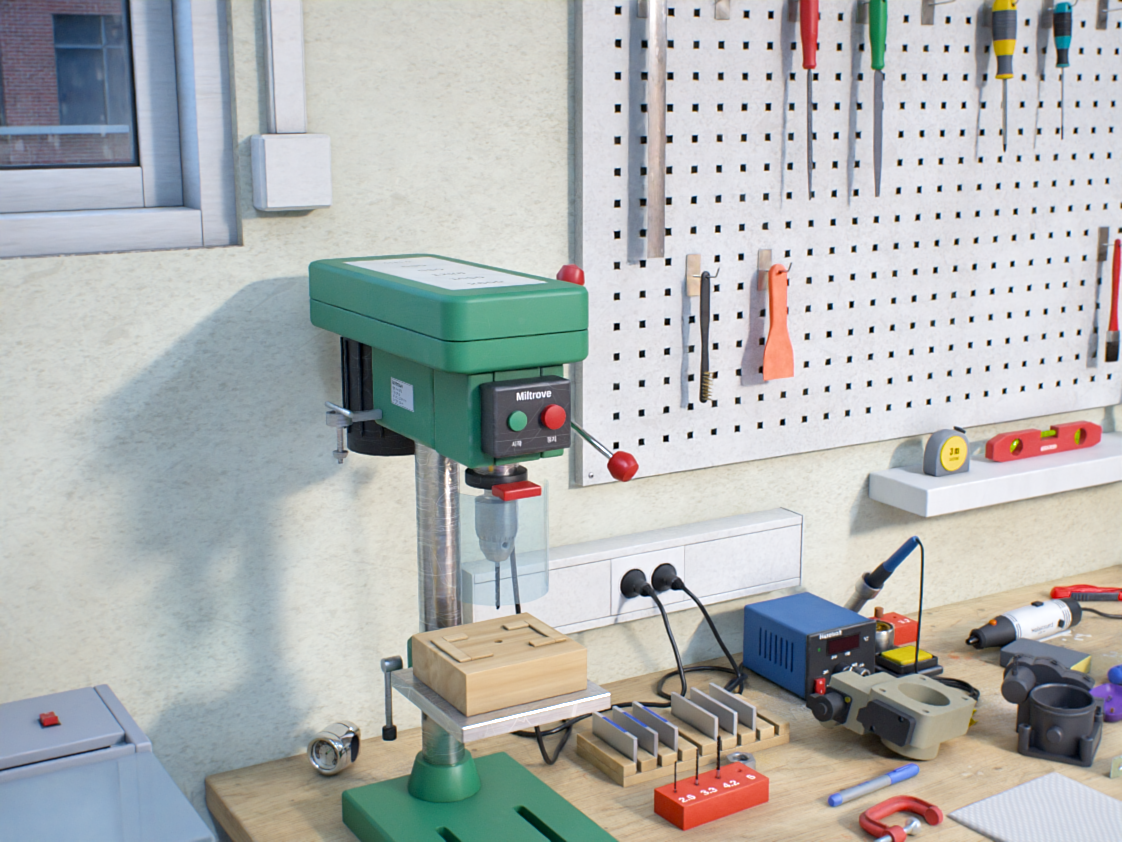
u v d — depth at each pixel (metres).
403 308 1.383
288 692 1.756
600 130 1.804
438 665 1.429
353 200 1.684
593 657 1.971
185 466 1.643
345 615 1.775
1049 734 1.739
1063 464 2.194
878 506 2.181
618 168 1.852
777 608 1.987
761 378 1.999
